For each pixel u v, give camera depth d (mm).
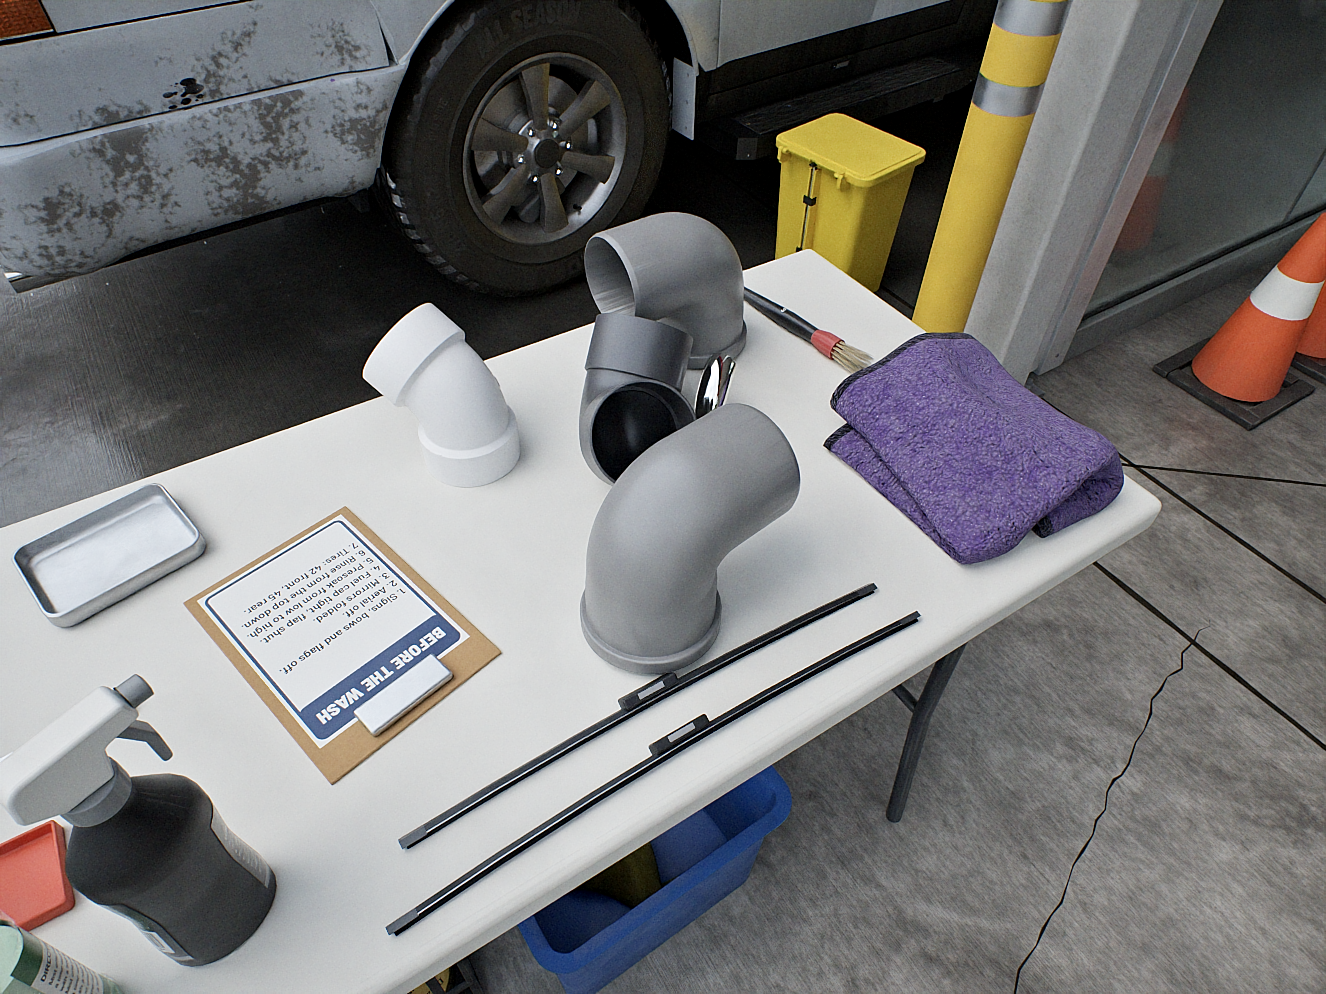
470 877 618
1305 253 1930
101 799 446
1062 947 1287
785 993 1237
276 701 716
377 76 1725
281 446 932
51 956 498
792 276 1183
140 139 1557
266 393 2122
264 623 769
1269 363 2077
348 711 711
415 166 1946
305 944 593
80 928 597
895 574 827
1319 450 2055
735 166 3006
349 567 815
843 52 2543
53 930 596
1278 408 2125
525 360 1044
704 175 2955
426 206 2018
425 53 1836
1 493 1877
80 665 741
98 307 2356
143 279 2453
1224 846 1396
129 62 1491
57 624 758
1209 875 1364
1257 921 1317
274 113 1667
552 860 636
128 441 1996
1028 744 1513
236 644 753
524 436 951
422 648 754
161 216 1671
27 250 1559
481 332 2312
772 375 1033
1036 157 1707
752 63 2349
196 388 2129
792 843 1385
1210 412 2144
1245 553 1828
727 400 1000
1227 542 1848
